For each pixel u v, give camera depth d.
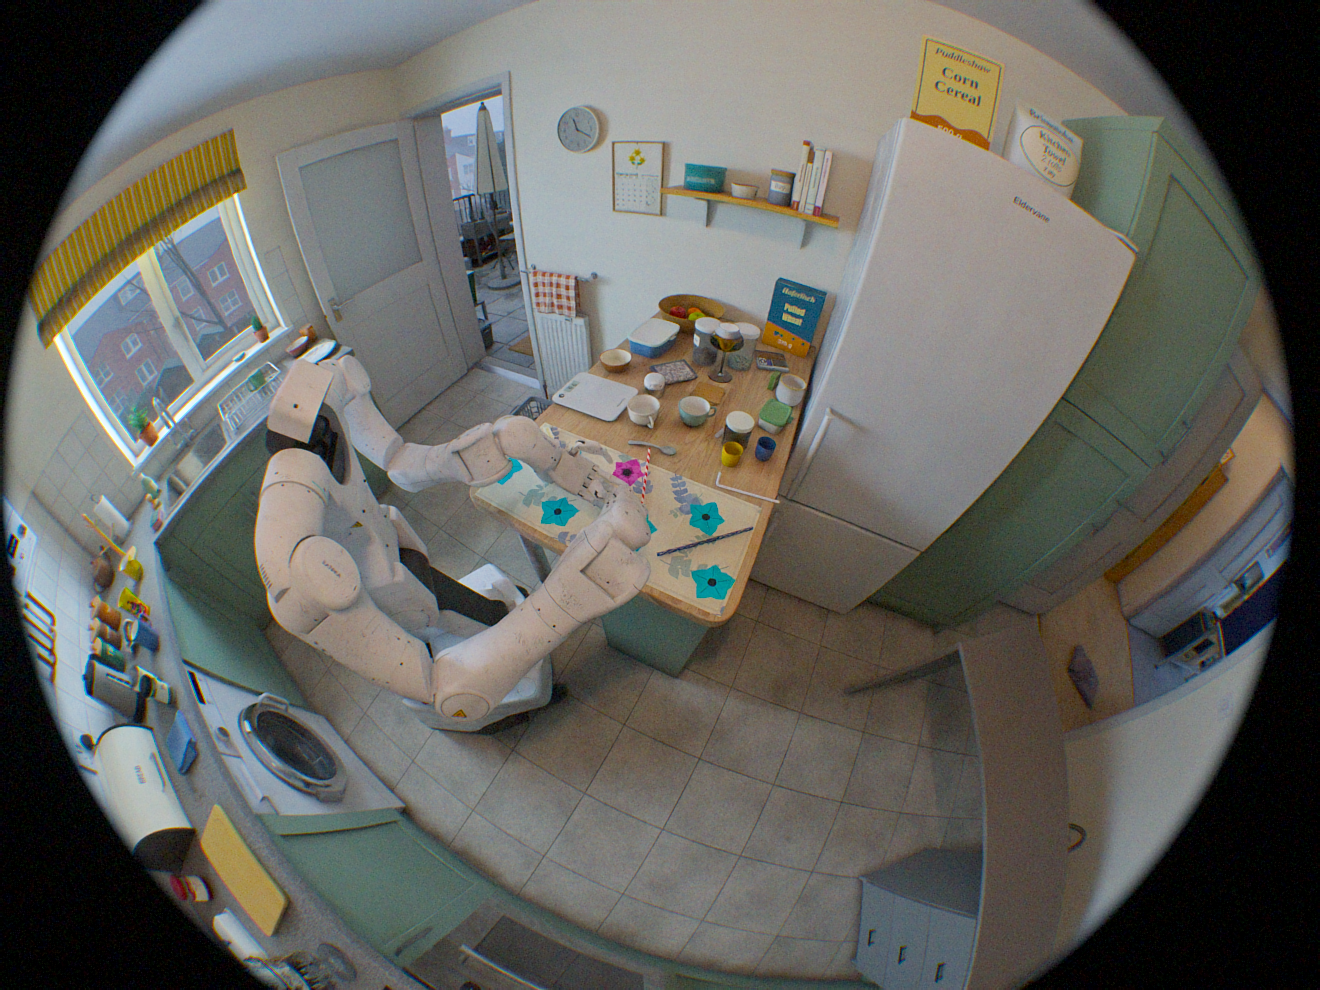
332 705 1.079
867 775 1.027
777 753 1.142
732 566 0.747
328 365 0.495
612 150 1.141
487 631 0.457
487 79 0.996
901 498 0.944
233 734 0.424
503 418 0.664
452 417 2.377
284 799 0.395
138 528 0.562
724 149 1.006
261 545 0.257
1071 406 0.539
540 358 2.236
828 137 0.820
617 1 0.631
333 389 0.471
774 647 1.454
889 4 0.339
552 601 0.443
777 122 0.856
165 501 0.683
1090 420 0.514
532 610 0.444
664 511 0.836
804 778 1.059
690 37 0.704
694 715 1.263
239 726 0.481
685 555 0.763
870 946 0.374
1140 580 1.115
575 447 0.704
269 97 0.497
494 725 1.071
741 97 0.833
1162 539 0.927
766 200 1.032
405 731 1.092
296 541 0.285
